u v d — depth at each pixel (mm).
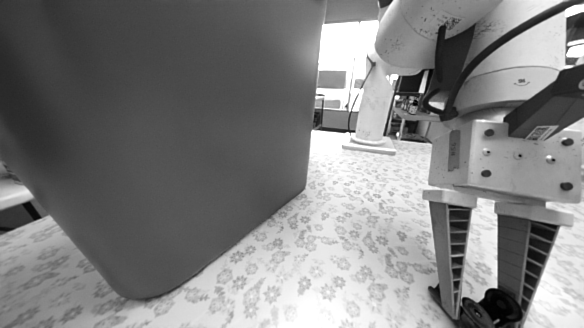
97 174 111
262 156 222
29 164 100
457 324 158
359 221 283
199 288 185
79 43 88
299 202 324
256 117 195
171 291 182
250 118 189
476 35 162
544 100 114
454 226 162
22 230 248
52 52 84
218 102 155
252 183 222
